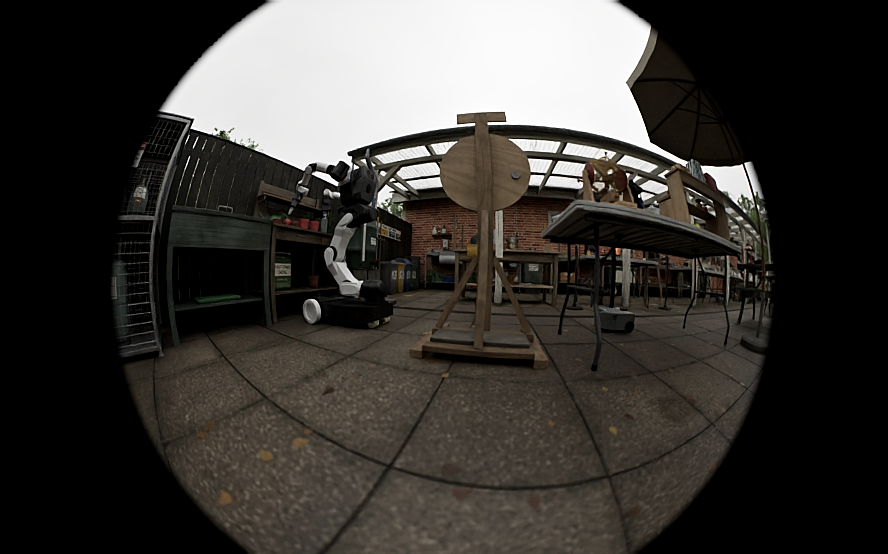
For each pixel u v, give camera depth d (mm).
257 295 1385
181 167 430
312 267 2257
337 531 125
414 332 1430
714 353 375
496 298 2643
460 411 563
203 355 501
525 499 223
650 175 1824
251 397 420
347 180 1451
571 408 506
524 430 448
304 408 472
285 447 292
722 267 1338
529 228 4750
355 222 1545
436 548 126
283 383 571
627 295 2135
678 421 216
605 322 1286
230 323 1067
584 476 234
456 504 232
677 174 540
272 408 416
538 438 405
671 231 559
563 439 378
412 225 5528
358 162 2910
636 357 748
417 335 1363
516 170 1128
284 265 1575
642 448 222
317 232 1752
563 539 94
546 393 624
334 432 406
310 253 2243
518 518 178
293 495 168
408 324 1647
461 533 161
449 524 183
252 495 105
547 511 176
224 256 1162
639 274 3562
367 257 2496
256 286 1565
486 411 558
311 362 797
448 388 706
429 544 135
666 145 950
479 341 922
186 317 733
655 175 1784
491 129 2123
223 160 888
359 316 1412
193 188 658
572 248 4487
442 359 979
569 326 1536
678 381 395
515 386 700
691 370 402
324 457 309
